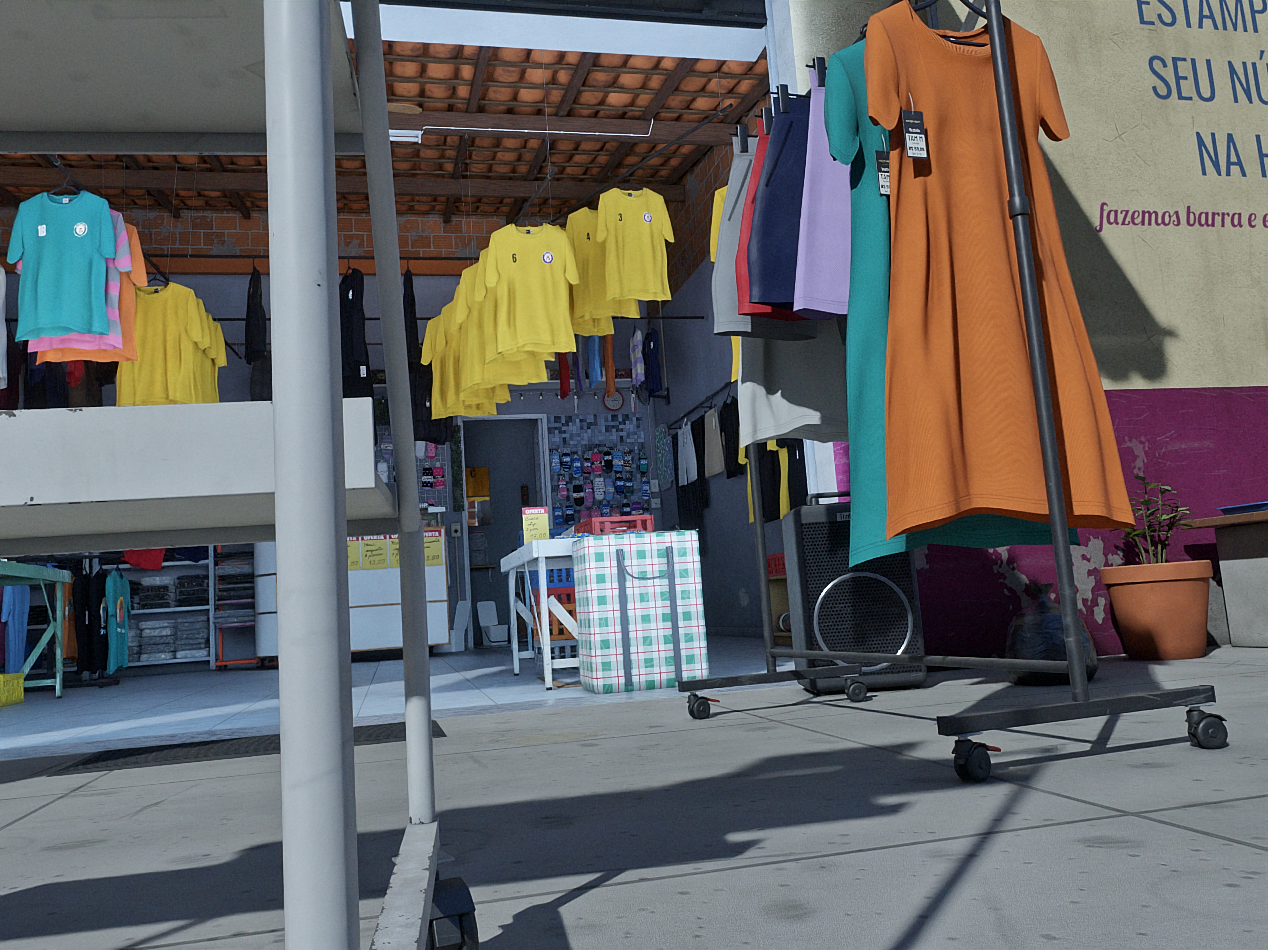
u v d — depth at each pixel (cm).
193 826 158.4
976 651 345.9
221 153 74.8
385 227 74.0
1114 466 176.4
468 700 362.4
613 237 595.6
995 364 171.7
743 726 233.0
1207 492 376.3
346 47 65.2
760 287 205.0
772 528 702.1
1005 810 129.8
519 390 973.4
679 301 902.4
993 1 172.4
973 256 174.9
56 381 758.0
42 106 69.4
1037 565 356.0
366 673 613.9
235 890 117.1
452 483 946.0
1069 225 380.0
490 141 763.2
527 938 92.4
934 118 176.3
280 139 33.5
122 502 69.2
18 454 67.8
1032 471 169.5
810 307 194.0
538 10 369.6
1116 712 158.1
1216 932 81.6
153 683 685.7
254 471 70.0
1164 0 406.2
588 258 623.0
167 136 74.3
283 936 98.2
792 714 249.4
